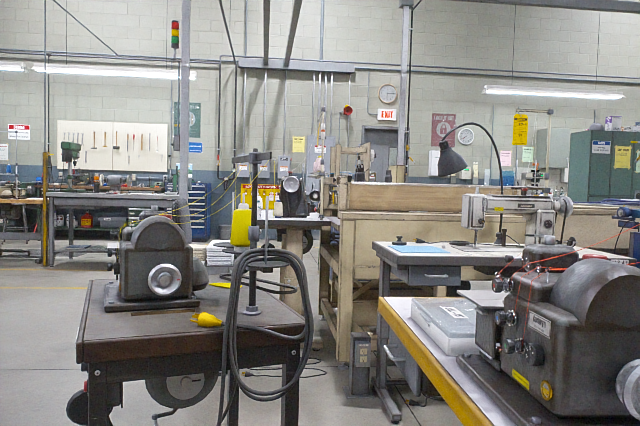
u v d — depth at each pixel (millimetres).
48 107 8781
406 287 3833
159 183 8843
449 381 797
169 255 1181
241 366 1066
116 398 1021
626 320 613
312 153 9216
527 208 2457
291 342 1083
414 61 9469
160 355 983
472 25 9546
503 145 9745
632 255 2475
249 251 1039
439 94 9555
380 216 2892
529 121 9772
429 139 9584
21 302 4253
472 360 839
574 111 9857
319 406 2441
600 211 3020
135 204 6014
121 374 978
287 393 1108
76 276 5418
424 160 9598
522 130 2687
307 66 9137
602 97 8881
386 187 3070
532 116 9773
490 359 792
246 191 9240
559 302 656
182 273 1195
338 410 2404
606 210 3024
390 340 1302
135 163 9018
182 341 997
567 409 616
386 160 9679
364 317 3174
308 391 2612
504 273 2424
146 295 1168
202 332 1013
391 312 1220
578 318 617
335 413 2371
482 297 835
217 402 2452
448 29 9502
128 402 2424
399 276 2376
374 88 9419
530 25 9665
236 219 1222
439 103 9565
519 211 2463
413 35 9438
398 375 2867
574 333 611
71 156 6024
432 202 3105
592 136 6598
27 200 6009
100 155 8947
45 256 5947
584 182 6707
